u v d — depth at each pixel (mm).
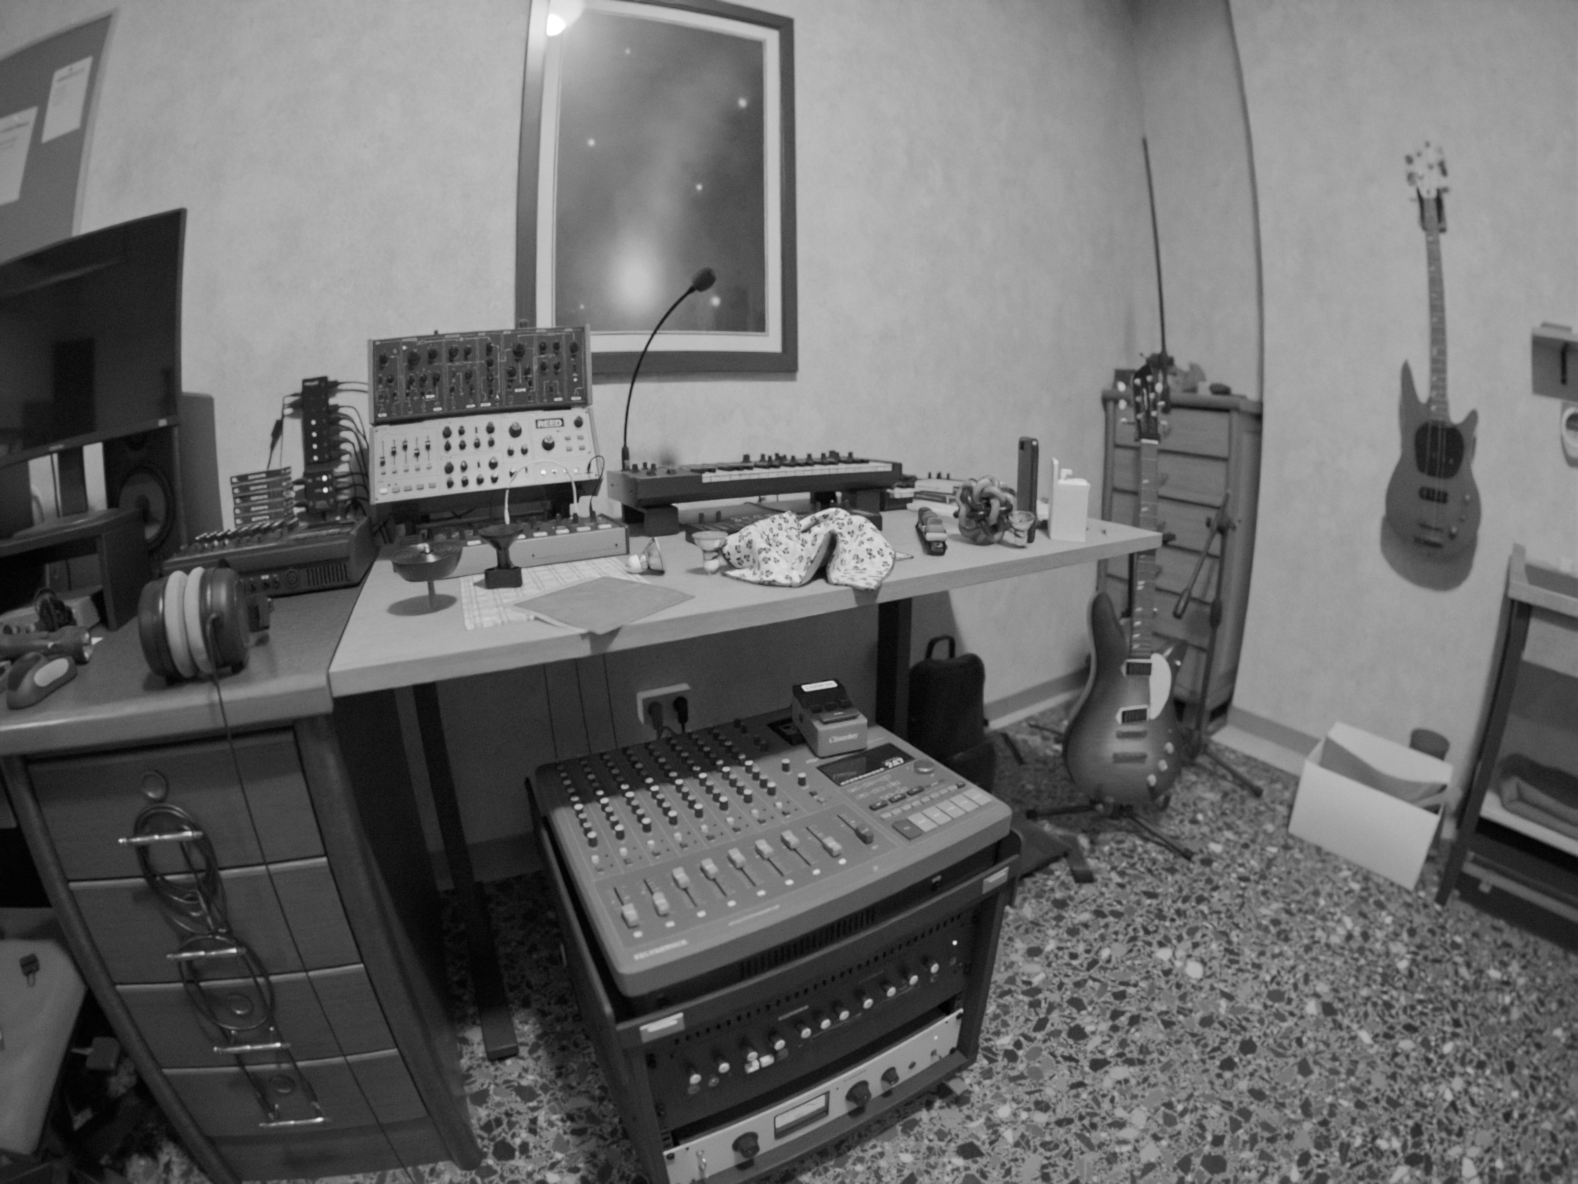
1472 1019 649
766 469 1316
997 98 1821
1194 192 2109
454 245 1210
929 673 1622
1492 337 1052
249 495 946
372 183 1090
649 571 961
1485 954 770
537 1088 903
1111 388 2306
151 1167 473
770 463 1361
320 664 588
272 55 889
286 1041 583
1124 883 1373
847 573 920
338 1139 636
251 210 965
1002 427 2044
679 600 807
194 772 509
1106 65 2061
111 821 451
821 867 709
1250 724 1977
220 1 771
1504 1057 522
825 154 1581
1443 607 1314
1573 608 677
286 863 575
